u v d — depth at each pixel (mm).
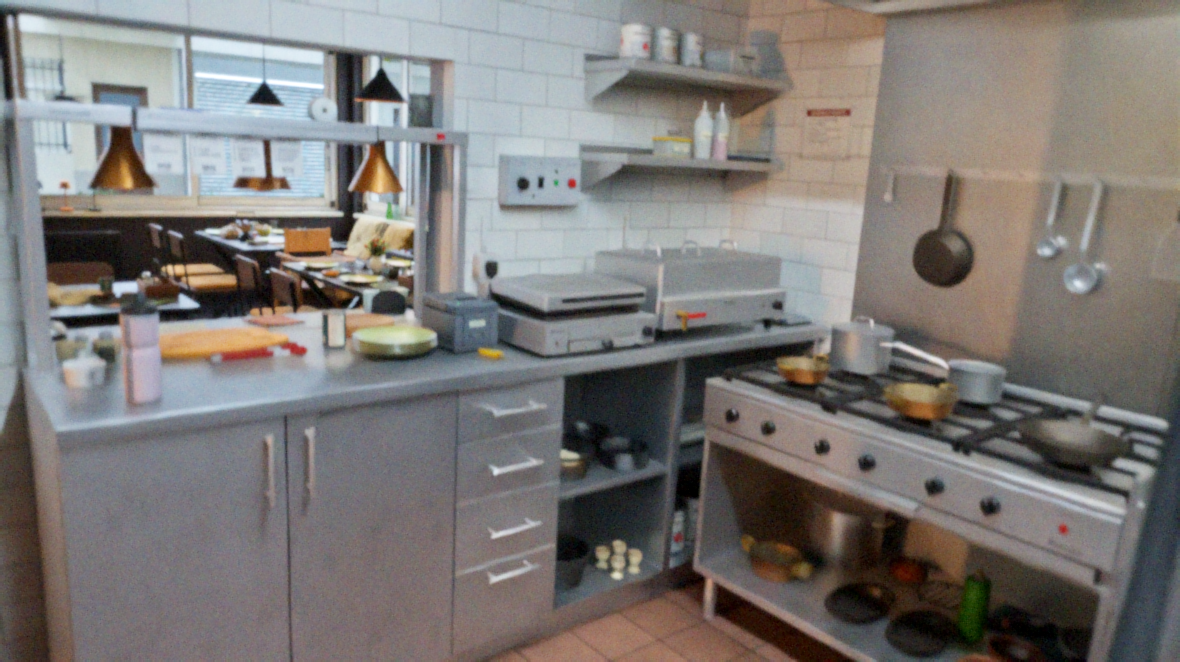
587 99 2915
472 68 2639
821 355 2739
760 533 3001
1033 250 2586
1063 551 1879
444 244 2748
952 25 2716
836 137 3080
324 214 7677
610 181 3074
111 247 6578
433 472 2220
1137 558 700
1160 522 716
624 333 2560
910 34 2829
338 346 2398
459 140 2530
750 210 3428
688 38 2911
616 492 3062
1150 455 2233
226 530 1906
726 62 3060
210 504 1871
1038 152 2548
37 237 1926
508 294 2530
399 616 2245
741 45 3350
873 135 2969
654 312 2705
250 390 1954
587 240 3062
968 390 2471
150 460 1774
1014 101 2589
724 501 2835
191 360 2186
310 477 1966
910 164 2872
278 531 1984
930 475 2111
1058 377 2564
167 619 1863
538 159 2792
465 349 2419
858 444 2265
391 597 2217
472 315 2411
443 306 2422
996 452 2037
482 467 2317
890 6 2761
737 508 2888
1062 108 2485
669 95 3166
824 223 3160
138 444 1753
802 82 3177
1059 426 2153
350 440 2052
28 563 2145
